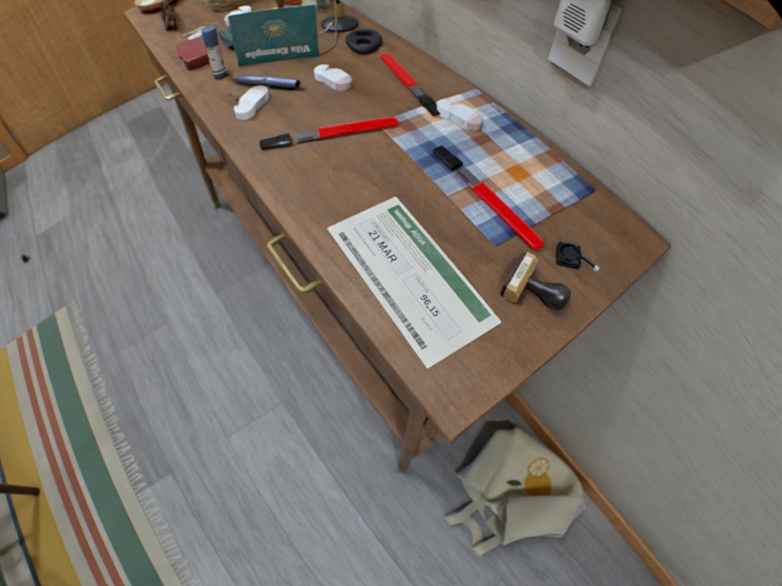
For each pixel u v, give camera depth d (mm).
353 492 1096
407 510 1076
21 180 1658
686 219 489
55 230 1505
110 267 1421
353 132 599
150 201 1576
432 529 1052
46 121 1684
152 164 1680
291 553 1011
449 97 658
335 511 1070
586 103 528
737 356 508
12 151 1643
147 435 1142
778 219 375
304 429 1175
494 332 456
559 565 999
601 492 1032
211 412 1187
